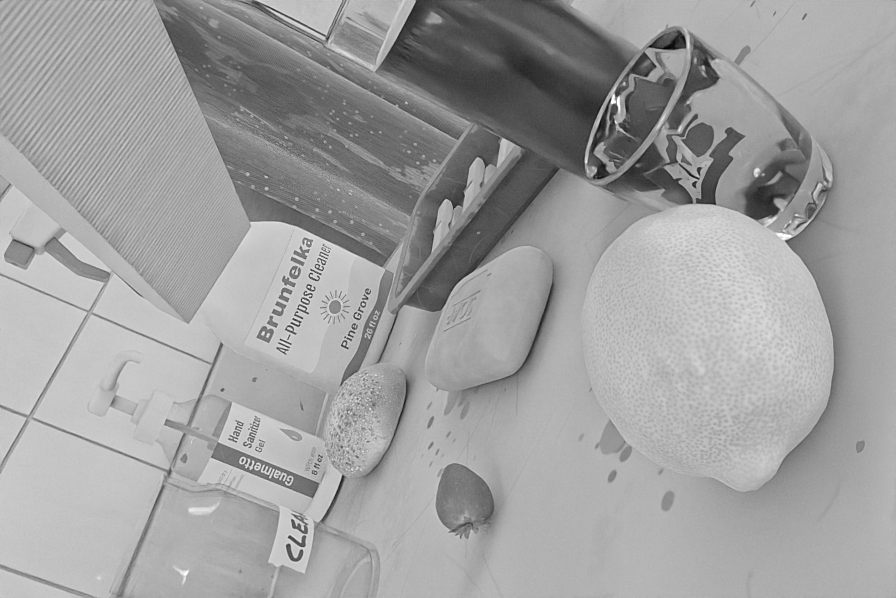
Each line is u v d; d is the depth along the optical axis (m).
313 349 0.660
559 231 0.449
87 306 0.756
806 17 0.317
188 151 0.055
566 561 0.304
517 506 0.357
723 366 0.198
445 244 0.523
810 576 0.204
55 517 0.641
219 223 0.064
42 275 0.753
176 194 0.056
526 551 0.333
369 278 0.690
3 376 0.684
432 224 0.641
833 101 0.279
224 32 0.923
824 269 0.247
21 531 0.624
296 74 0.946
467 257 0.543
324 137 0.980
